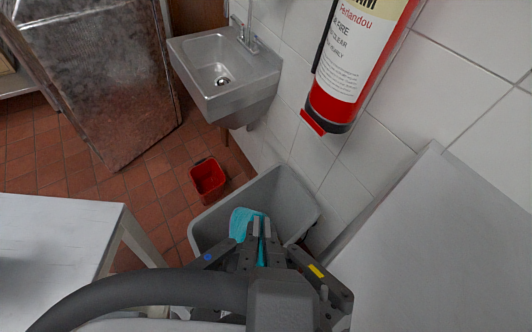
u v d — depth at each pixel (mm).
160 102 1457
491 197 364
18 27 767
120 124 1274
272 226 207
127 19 1048
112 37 1027
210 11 1311
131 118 1320
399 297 286
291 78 820
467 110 420
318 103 525
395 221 341
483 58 379
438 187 373
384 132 578
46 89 1462
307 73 742
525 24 329
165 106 1512
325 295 132
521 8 328
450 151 466
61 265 395
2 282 369
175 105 1591
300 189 897
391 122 553
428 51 441
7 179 1317
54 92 1223
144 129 1445
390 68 512
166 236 1248
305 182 974
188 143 1677
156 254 700
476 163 435
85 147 1527
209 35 949
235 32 996
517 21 335
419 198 362
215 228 879
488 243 324
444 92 441
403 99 511
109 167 1345
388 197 362
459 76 413
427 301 284
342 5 402
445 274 301
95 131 1164
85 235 430
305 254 162
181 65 798
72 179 1374
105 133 1219
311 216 880
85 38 939
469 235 330
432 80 451
